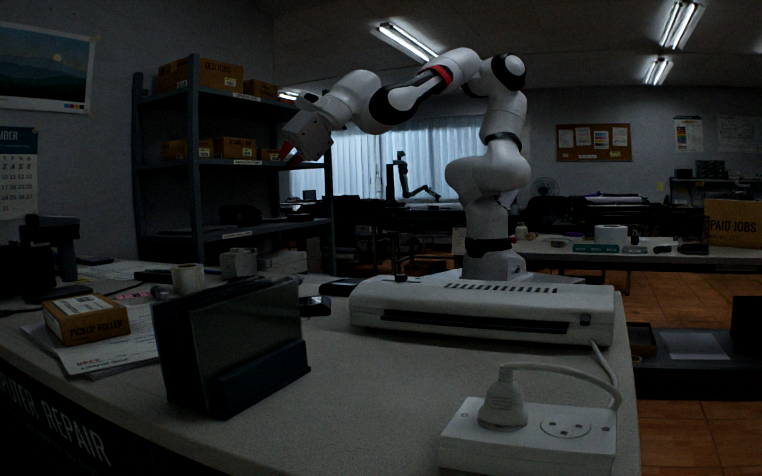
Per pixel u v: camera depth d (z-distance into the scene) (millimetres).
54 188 1644
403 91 985
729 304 3247
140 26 1943
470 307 579
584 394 406
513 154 1135
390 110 973
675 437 1503
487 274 1194
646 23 3338
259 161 2216
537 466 273
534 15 3428
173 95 1852
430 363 517
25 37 1399
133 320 661
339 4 3214
